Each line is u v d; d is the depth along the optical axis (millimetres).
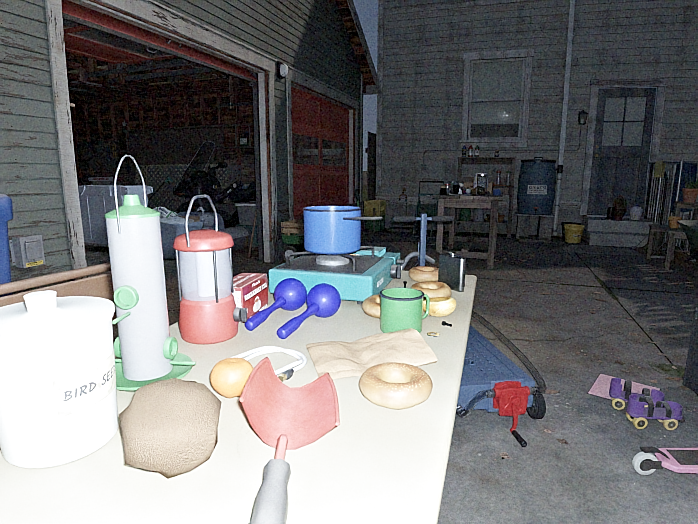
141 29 3449
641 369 2351
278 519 362
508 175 7614
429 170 8034
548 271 4778
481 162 7650
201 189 7213
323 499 424
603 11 6671
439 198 4798
